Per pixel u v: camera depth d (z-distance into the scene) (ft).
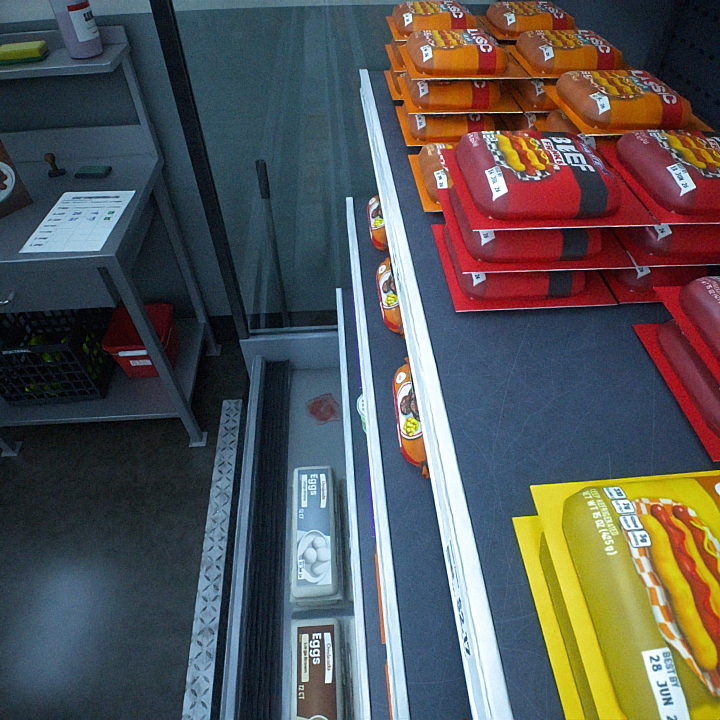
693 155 1.270
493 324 1.411
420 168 1.889
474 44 1.908
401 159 2.085
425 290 1.510
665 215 1.235
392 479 2.014
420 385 1.336
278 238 5.650
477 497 1.055
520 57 2.074
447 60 1.869
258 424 4.182
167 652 4.283
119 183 4.287
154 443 5.747
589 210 1.189
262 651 3.104
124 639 4.346
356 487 2.909
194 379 5.659
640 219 1.220
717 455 1.075
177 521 5.110
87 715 3.943
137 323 4.223
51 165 4.321
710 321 1.097
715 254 1.333
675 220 1.220
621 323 1.416
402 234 1.688
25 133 4.392
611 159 1.439
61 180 4.342
